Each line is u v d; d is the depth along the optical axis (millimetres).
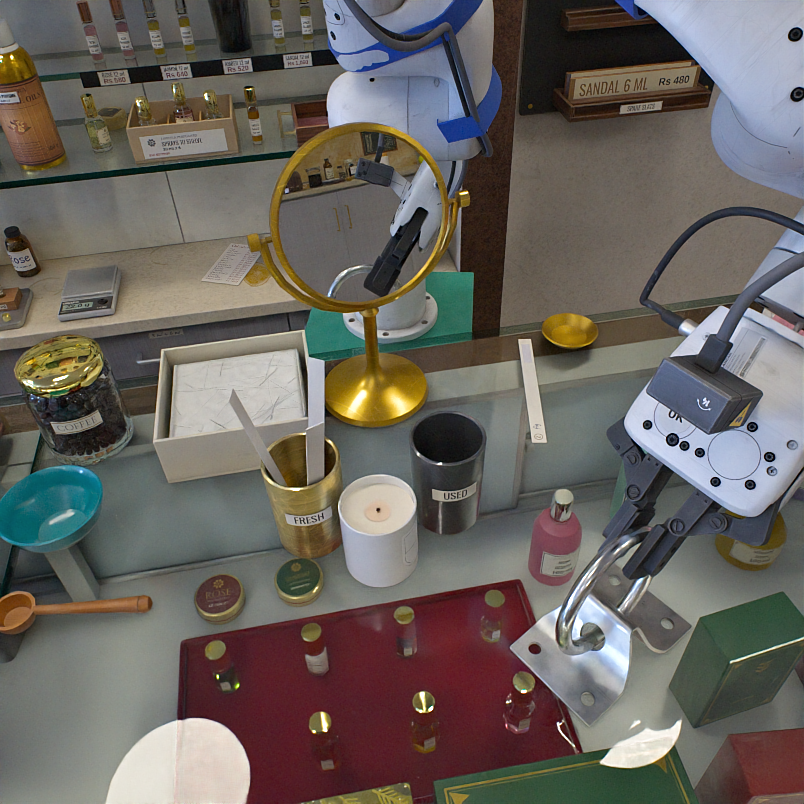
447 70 697
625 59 1534
